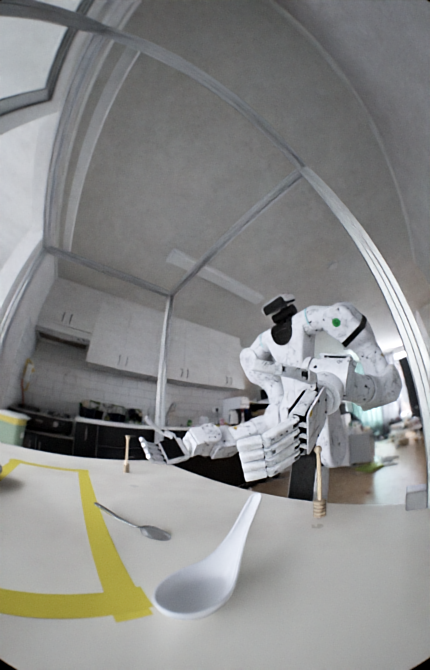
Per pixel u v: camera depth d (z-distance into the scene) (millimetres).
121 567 93
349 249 1575
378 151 738
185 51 387
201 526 197
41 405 1523
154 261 1785
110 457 1356
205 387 2834
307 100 589
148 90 565
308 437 225
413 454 1677
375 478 1475
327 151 848
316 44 267
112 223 1361
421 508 101
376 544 87
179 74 504
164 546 142
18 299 519
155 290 958
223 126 790
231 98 283
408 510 113
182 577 85
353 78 355
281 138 364
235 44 353
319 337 3399
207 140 869
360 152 789
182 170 1043
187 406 2621
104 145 811
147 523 192
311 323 646
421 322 2464
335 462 474
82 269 1787
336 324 562
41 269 1298
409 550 56
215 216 1379
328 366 332
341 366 315
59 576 55
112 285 2061
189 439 587
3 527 73
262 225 1443
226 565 103
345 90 469
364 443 2188
